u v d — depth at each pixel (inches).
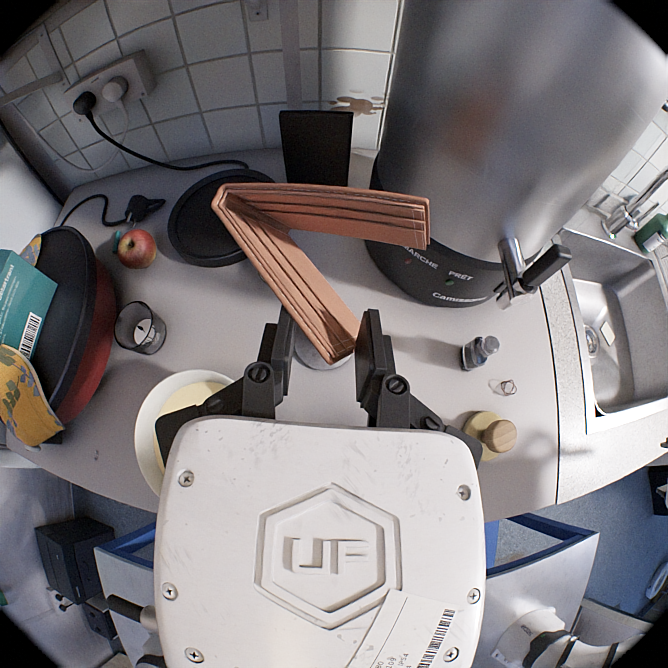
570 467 12.60
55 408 9.63
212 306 15.01
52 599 17.44
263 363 4.78
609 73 2.32
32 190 13.68
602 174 5.44
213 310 14.95
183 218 16.04
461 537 2.70
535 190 6.66
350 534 2.67
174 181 17.88
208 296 15.18
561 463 12.71
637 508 38.98
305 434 3.42
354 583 2.28
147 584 14.56
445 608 2.06
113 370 13.77
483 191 7.61
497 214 8.14
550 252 6.62
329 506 2.88
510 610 14.21
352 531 2.70
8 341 8.04
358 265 15.89
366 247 16.26
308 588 2.20
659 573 25.17
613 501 40.79
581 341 14.85
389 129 9.08
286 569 2.32
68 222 17.11
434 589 2.24
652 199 15.20
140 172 18.40
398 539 2.66
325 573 2.31
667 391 15.29
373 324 5.62
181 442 3.12
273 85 13.61
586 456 12.75
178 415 4.18
